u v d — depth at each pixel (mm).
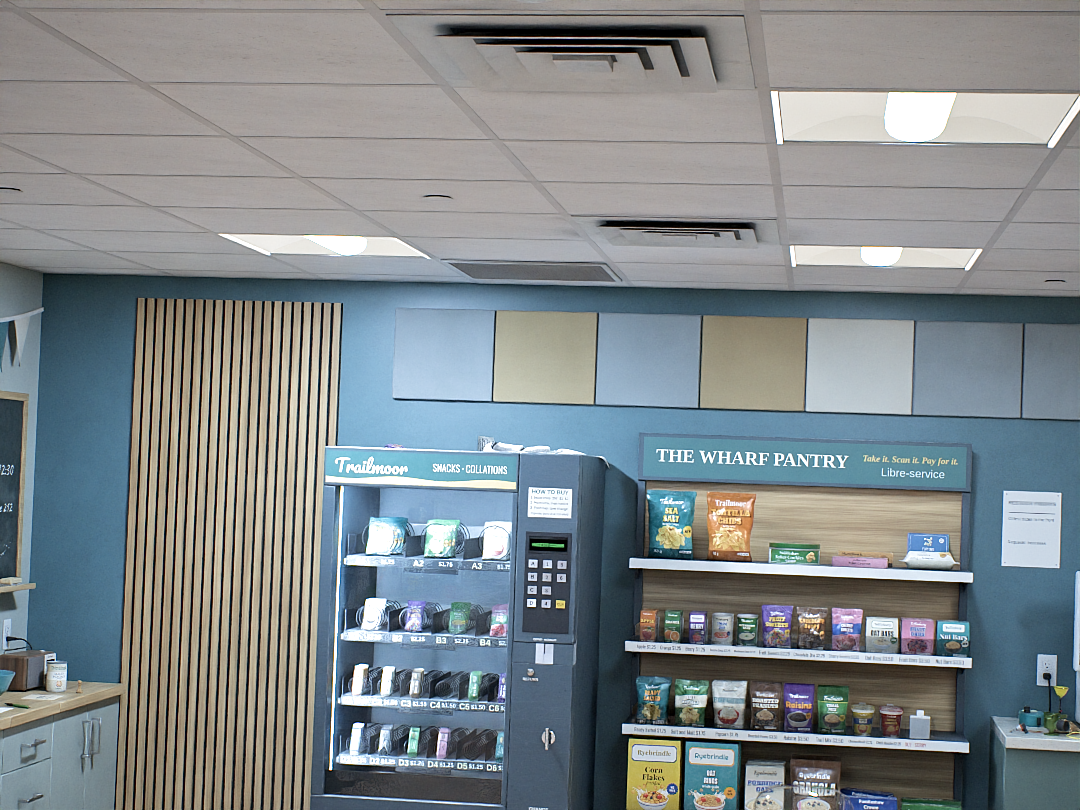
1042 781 6820
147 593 7887
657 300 7671
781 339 7575
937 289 7375
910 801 7234
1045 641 7419
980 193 4963
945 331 7490
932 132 4194
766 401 7573
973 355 7472
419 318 7774
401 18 3258
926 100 3825
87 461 7965
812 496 7525
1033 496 7441
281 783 7786
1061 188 4836
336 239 6600
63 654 7948
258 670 7825
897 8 3085
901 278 7034
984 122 4263
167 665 7866
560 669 6814
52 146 4762
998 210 5250
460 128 4302
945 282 7114
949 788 7413
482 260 6925
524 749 6821
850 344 7538
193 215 5985
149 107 4189
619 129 4242
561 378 7687
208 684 7851
